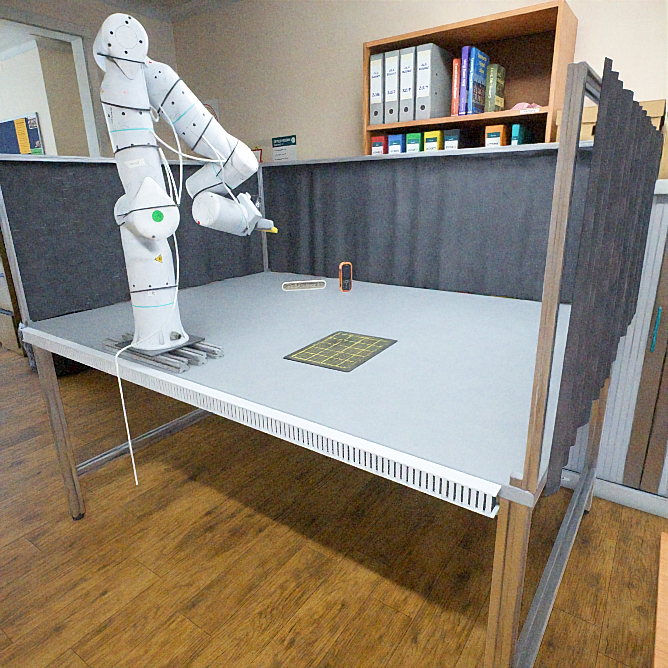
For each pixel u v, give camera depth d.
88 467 1.993
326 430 0.941
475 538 1.836
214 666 1.368
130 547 1.834
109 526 1.952
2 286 3.885
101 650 1.424
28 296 1.774
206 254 2.396
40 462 2.431
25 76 4.091
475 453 0.843
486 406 1.019
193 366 1.293
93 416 2.917
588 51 2.069
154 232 1.197
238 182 1.377
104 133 3.129
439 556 1.752
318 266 2.538
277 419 0.993
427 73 2.173
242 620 1.512
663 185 1.650
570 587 1.604
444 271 2.111
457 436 0.901
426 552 1.772
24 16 2.666
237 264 2.581
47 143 4.164
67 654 1.415
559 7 1.812
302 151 3.060
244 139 3.312
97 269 1.962
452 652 1.392
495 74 2.055
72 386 3.378
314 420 0.977
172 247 2.237
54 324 1.743
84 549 1.830
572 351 0.657
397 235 2.203
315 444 0.945
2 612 1.563
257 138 3.244
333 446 0.918
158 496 2.137
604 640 1.417
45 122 4.095
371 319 1.705
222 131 1.305
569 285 1.845
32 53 3.939
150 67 1.181
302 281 2.209
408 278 2.245
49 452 2.523
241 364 1.299
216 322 1.716
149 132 1.157
